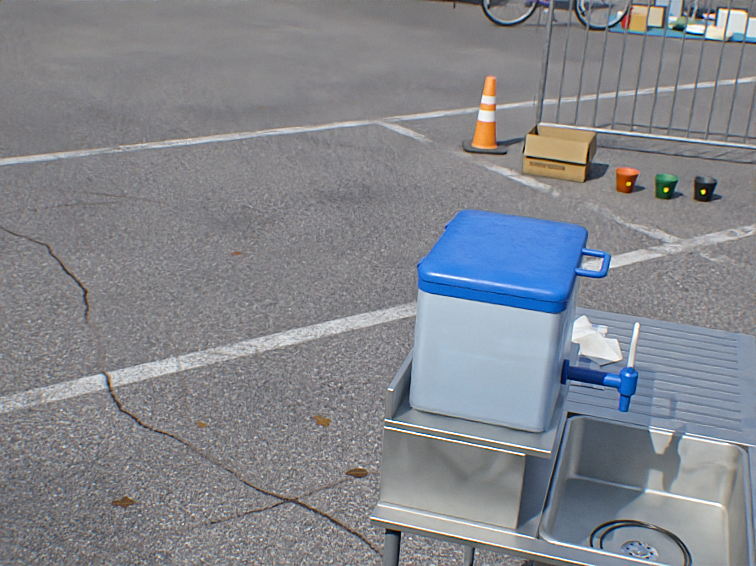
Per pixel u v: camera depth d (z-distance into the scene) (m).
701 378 2.052
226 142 6.616
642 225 5.609
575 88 8.809
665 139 6.865
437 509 1.582
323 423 3.501
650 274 4.951
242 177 5.962
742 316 4.555
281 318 4.249
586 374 1.637
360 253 4.974
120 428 3.398
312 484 3.170
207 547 2.860
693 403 1.955
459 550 2.916
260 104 7.605
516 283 1.469
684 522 1.816
